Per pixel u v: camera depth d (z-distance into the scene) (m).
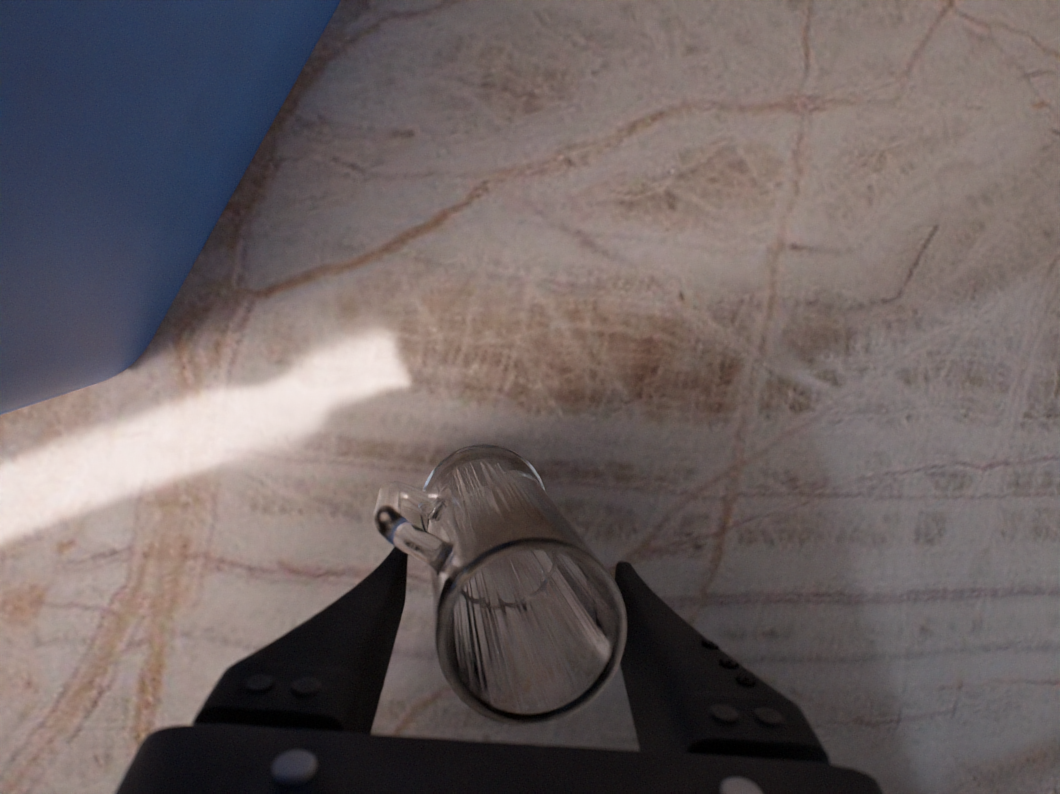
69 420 0.264
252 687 0.121
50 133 0.132
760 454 0.304
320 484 0.278
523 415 0.288
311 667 0.129
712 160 0.292
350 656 0.134
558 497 0.292
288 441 0.276
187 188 0.216
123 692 0.273
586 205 0.286
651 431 0.296
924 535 0.318
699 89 0.289
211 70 0.187
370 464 0.281
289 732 0.108
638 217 0.289
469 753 0.106
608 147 0.285
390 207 0.275
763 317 0.300
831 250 0.302
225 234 0.267
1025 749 0.333
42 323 0.170
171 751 0.103
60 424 0.263
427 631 0.289
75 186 0.151
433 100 0.274
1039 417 0.322
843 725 0.319
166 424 0.269
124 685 0.273
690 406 0.298
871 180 0.302
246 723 0.117
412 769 0.102
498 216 0.281
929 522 0.318
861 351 0.307
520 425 0.288
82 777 0.273
